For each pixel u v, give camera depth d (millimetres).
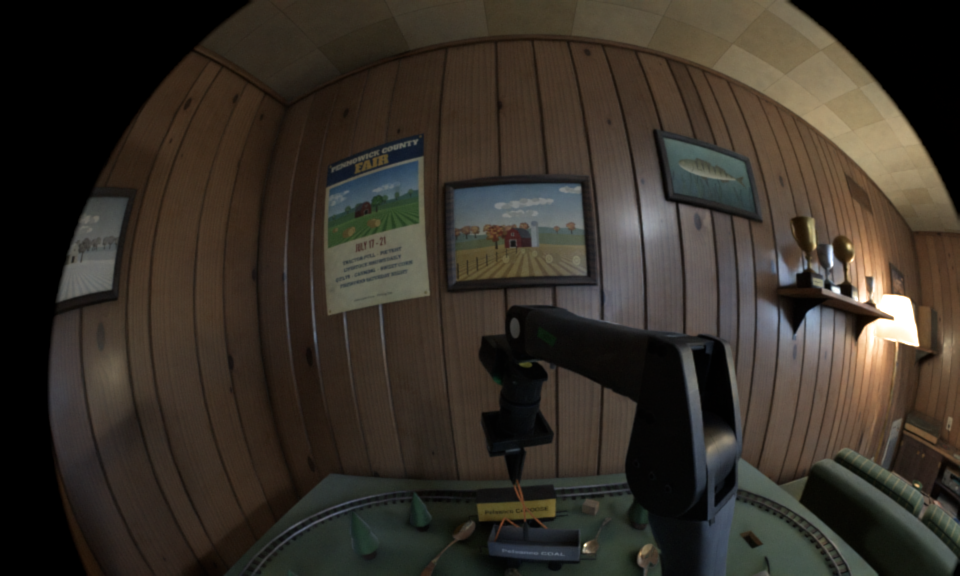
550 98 599
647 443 180
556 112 614
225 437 609
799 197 613
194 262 430
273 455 838
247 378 729
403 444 869
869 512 332
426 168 668
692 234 698
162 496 307
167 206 238
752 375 800
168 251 307
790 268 695
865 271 641
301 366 814
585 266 728
